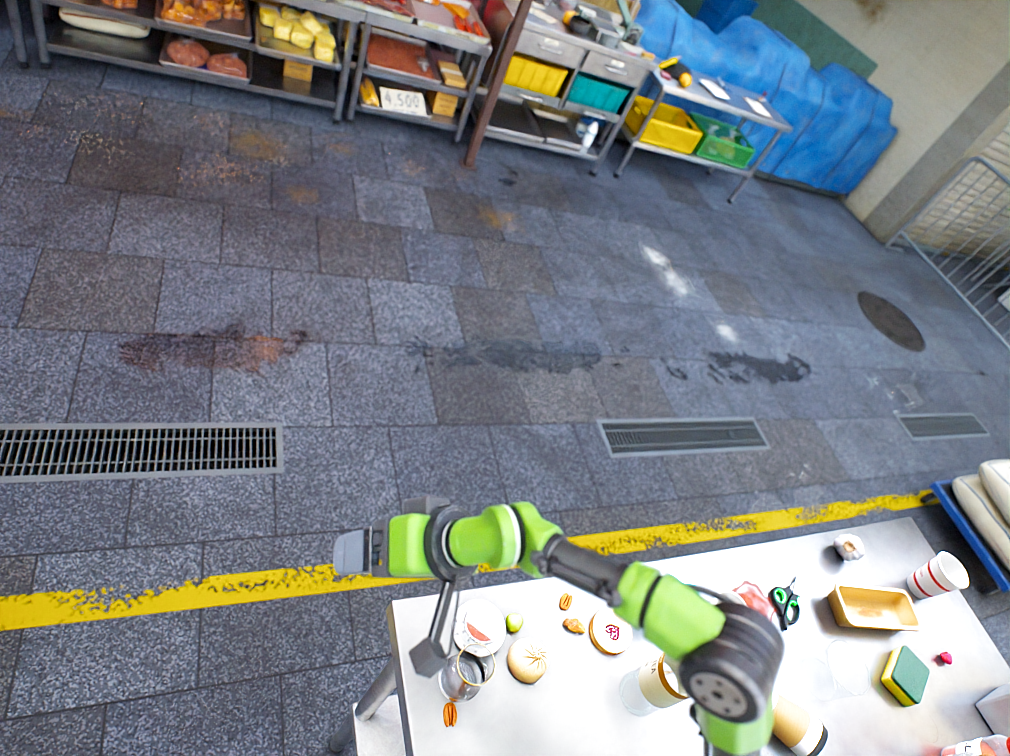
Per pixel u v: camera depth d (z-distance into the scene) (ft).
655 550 7.531
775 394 10.863
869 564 4.156
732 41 15.776
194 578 5.307
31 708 4.283
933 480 11.095
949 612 4.154
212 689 4.820
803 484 9.510
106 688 4.543
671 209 14.249
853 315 14.450
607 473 8.061
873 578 4.079
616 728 2.754
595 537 7.303
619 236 12.398
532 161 13.084
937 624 4.027
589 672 2.884
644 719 2.832
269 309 7.638
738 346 11.429
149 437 6.176
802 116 16.617
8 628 4.527
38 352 6.067
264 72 10.492
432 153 11.686
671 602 1.402
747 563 3.728
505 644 2.818
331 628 5.493
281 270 8.154
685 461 8.797
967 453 12.289
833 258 16.367
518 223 11.226
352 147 10.760
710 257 13.406
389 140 11.395
